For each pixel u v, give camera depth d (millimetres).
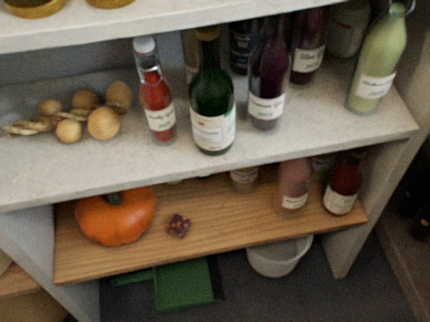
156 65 658
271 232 1083
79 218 1030
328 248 1465
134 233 1016
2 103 867
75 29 496
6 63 862
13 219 876
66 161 785
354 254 1300
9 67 870
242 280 1468
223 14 516
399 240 1434
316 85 865
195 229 1095
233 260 1507
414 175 1564
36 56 860
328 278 1463
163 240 1082
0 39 491
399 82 838
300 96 851
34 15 497
